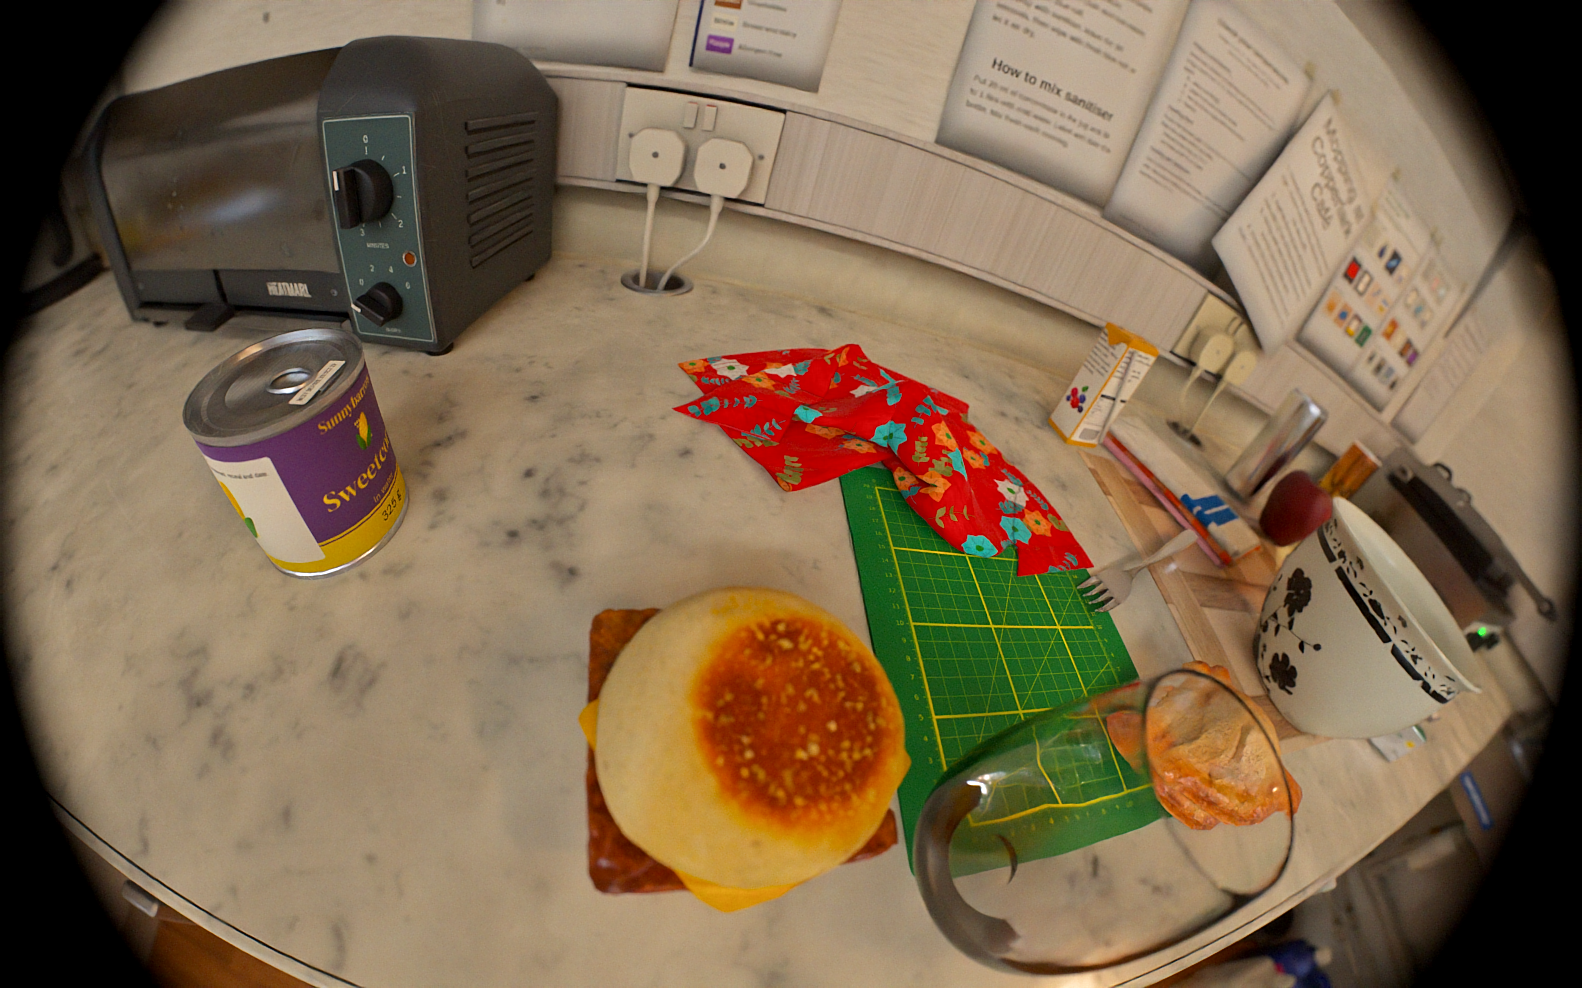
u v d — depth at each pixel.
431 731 0.147
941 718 0.202
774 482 0.293
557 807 0.143
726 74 0.368
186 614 0.130
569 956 0.110
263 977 0.371
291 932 0.080
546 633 0.190
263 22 0.234
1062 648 0.247
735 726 0.116
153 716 0.098
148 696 0.101
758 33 0.339
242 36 0.235
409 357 0.298
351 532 0.172
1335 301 0.451
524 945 0.108
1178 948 0.132
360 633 0.162
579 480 0.256
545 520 0.231
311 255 0.229
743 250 0.487
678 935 0.123
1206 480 0.494
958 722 0.202
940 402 0.419
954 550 0.284
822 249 0.486
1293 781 0.153
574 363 0.335
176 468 0.173
